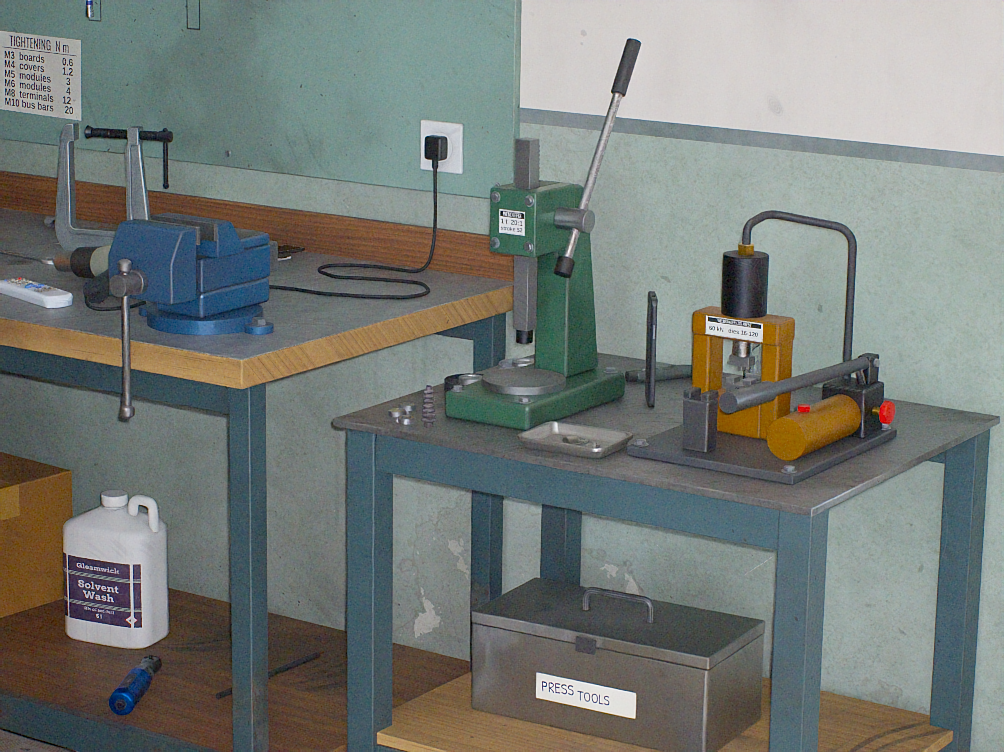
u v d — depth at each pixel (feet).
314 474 14.950
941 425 12.179
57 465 16.134
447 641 14.622
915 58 12.321
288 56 14.398
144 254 12.157
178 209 15.031
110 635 14.526
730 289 11.582
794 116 12.748
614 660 12.324
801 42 12.650
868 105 12.509
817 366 12.939
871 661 13.080
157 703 13.683
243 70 14.600
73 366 12.707
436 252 14.030
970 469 12.303
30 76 15.547
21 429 16.257
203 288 12.350
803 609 10.958
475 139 13.783
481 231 13.954
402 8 13.893
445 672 14.227
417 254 14.105
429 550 14.572
